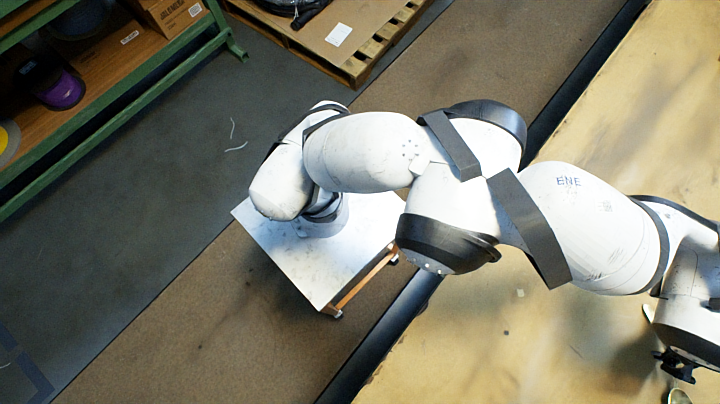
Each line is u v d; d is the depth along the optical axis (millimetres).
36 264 1620
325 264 913
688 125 870
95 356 1491
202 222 1692
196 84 1960
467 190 363
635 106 888
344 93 1945
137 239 1662
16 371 1470
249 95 1938
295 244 931
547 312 720
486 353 693
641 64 933
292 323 1535
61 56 1649
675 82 914
